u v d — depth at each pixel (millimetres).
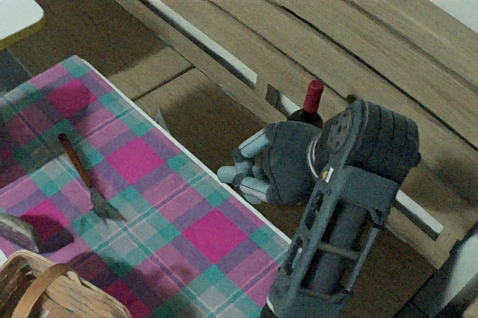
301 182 573
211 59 1452
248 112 1348
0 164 832
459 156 972
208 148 1270
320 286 489
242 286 758
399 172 463
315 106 1010
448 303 1276
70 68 984
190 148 1265
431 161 1034
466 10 890
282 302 487
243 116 1339
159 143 897
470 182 981
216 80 1405
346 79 1098
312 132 585
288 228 1160
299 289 485
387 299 1076
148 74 1398
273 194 591
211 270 768
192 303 735
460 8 897
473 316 541
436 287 1345
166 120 1309
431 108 967
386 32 956
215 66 1436
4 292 665
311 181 573
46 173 839
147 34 1493
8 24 1052
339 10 1012
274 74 1265
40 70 1377
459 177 997
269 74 1279
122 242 781
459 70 860
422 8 902
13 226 707
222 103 1358
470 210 1017
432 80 932
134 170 860
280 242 806
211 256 782
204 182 858
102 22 1512
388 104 1046
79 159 862
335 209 481
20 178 829
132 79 1382
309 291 487
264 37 1221
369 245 478
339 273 491
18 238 730
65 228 774
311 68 1160
